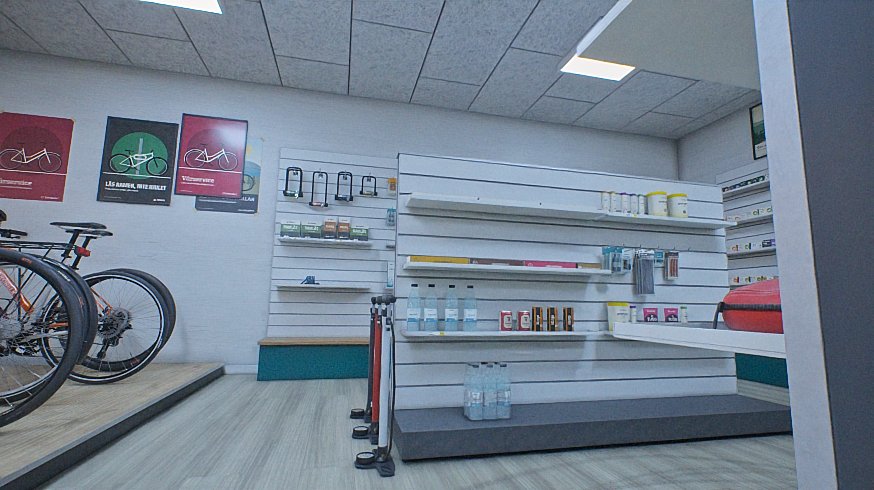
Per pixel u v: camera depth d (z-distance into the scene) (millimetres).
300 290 3619
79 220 3296
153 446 1701
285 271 3609
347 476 1439
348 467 1518
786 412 2006
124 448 1673
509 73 3548
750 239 3914
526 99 3990
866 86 210
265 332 3525
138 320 3308
